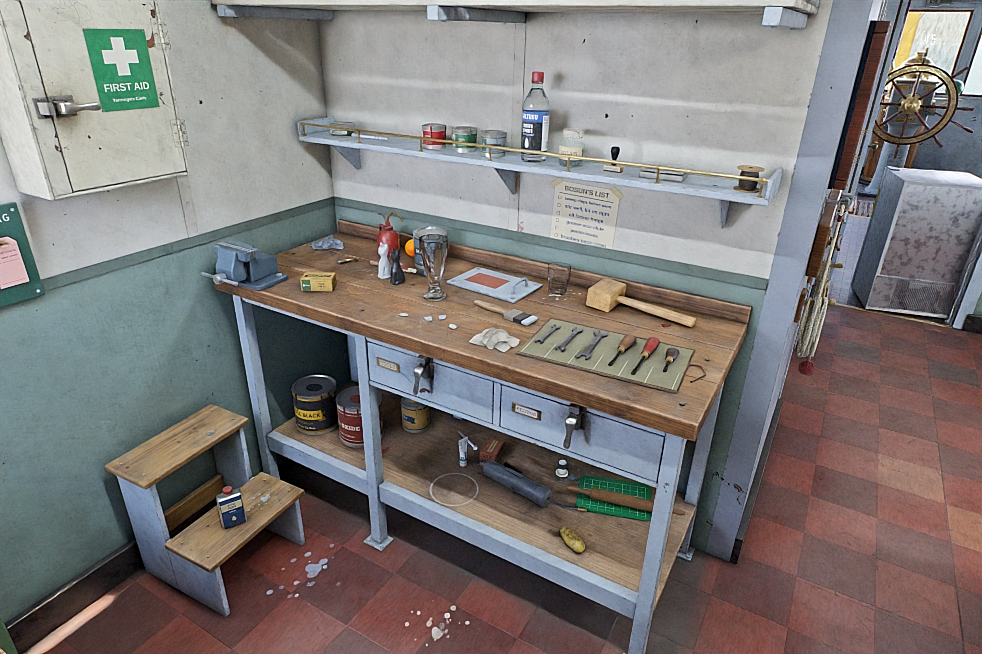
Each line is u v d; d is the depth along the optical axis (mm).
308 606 1890
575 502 2013
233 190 2000
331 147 2314
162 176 1627
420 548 2111
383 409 2478
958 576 2052
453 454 2226
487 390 1610
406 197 2219
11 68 1293
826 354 3470
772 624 1869
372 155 2228
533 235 2005
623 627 1848
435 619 1859
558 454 2240
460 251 2159
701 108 1613
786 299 1680
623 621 1867
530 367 1488
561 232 1952
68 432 1721
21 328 1556
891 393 3103
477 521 1926
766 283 1687
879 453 2652
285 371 2395
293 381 2446
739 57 1526
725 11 1377
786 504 2350
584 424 1486
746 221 1659
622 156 1765
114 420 1831
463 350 1559
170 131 1617
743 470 1934
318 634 1804
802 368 2388
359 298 1842
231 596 1917
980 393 3122
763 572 2049
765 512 2308
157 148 1598
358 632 1813
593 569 1764
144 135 1561
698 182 1600
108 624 1819
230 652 1747
